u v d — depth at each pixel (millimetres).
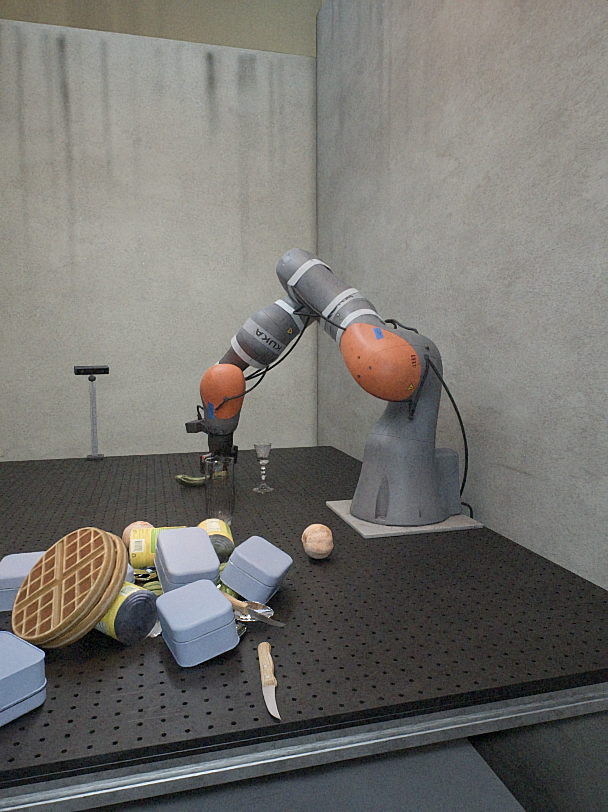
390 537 1275
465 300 1518
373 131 2099
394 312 1964
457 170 1538
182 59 2629
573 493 1145
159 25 2592
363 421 2285
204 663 766
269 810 1140
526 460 1287
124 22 2556
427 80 1687
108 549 827
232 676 735
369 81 2123
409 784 1206
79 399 2650
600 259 1059
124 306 2662
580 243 1107
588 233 1086
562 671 742
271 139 2758
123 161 2606
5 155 2488
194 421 1769
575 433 1135
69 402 2641
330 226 2629
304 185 2816
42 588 842
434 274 1679
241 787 1200
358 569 1090
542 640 821
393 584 1020
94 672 746
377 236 2091
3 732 629
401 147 1872
